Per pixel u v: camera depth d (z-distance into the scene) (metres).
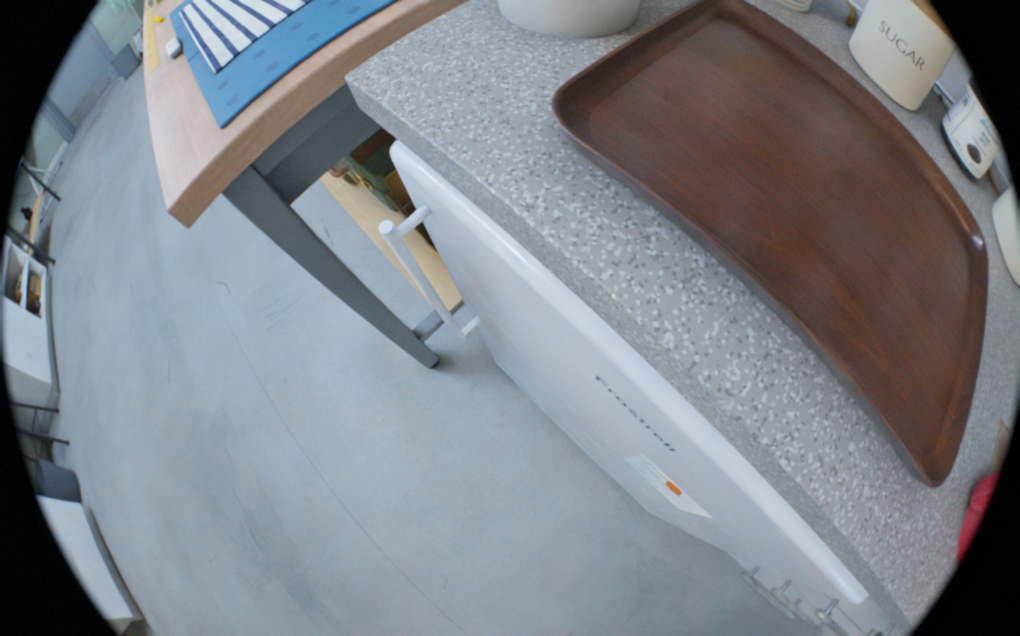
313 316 1.195
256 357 1.166
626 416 0.338
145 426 1.108
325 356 1.152
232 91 0.288
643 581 0.898
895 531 0.136
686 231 0.193
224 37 0.329
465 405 1.085
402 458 1.049
